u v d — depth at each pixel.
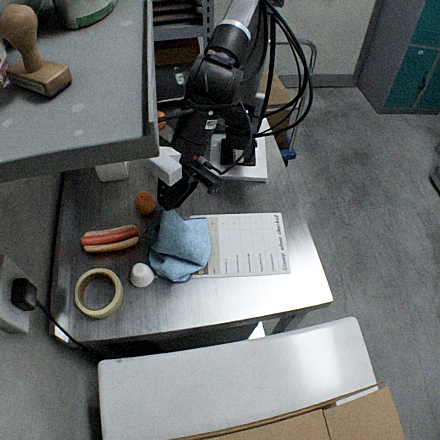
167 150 0.459
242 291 0.621
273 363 0.545
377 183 1.900
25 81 0.233
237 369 0.539
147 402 0.503
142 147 0.218
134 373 0.530
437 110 2.319
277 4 0.522
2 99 0.242
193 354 0.553
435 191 1.883
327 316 1.438
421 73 1.980
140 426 0.479
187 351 0.558
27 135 0.214
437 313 1.426
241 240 0.683
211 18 0.972
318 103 2.332
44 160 0.208
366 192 1.856
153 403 0.502
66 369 0.570
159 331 0.574
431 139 2.179
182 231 0.583
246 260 0.657
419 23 1.632
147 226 0.700
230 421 0.489
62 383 0.536
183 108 0.453
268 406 0.503
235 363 0.545
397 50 1.877
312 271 0.646
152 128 0.206
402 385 1.240
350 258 1.608
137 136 0.211
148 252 0.661
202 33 1.016
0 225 0.420
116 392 0.509
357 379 0.524
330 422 0.319
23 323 0.391
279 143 1.814
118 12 0.339
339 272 1.564
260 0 0.450
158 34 0.990
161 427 0.480
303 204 1.795
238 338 1.093
